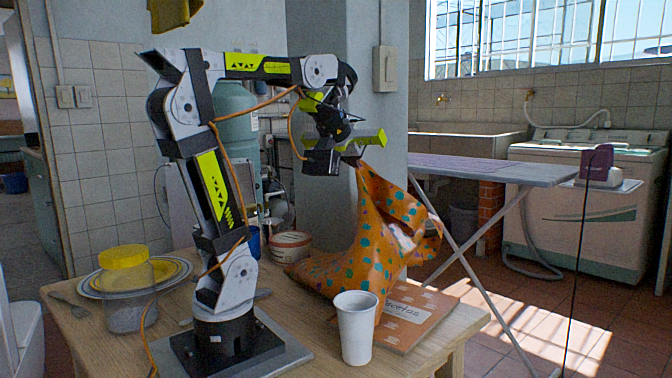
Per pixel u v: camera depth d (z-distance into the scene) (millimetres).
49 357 1947
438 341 694
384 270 754
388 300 821
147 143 2536
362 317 608
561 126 2972
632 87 2676
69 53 2206
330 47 1054
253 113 2919
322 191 1172
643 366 1766
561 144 2786
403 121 1202
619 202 2415
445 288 2520
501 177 1380
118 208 2472
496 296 2404
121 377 627
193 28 3232
